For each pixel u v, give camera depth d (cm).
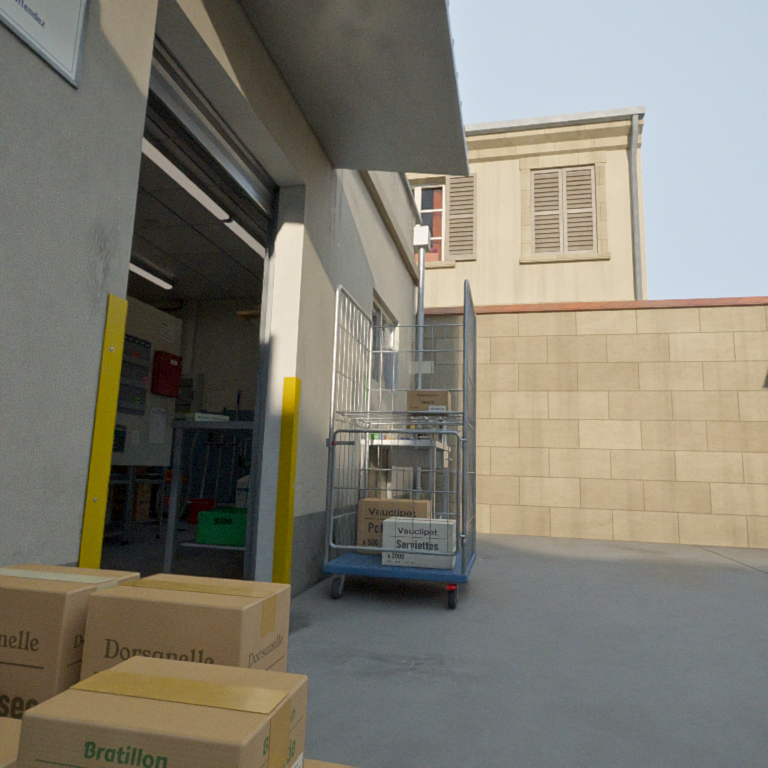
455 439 621.5
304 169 297.1
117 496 469.9
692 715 154.8
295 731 52.6
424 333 649.3
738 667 195.6
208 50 204.0
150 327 464.1
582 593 310.0
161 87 203.4
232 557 393.4
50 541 131.3
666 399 580.2
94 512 144.4
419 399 293.9
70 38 137.4
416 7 210.8
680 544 553.6
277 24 233.2
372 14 218.2
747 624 254.4
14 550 121.7
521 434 606.7
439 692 165.3
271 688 52.4
